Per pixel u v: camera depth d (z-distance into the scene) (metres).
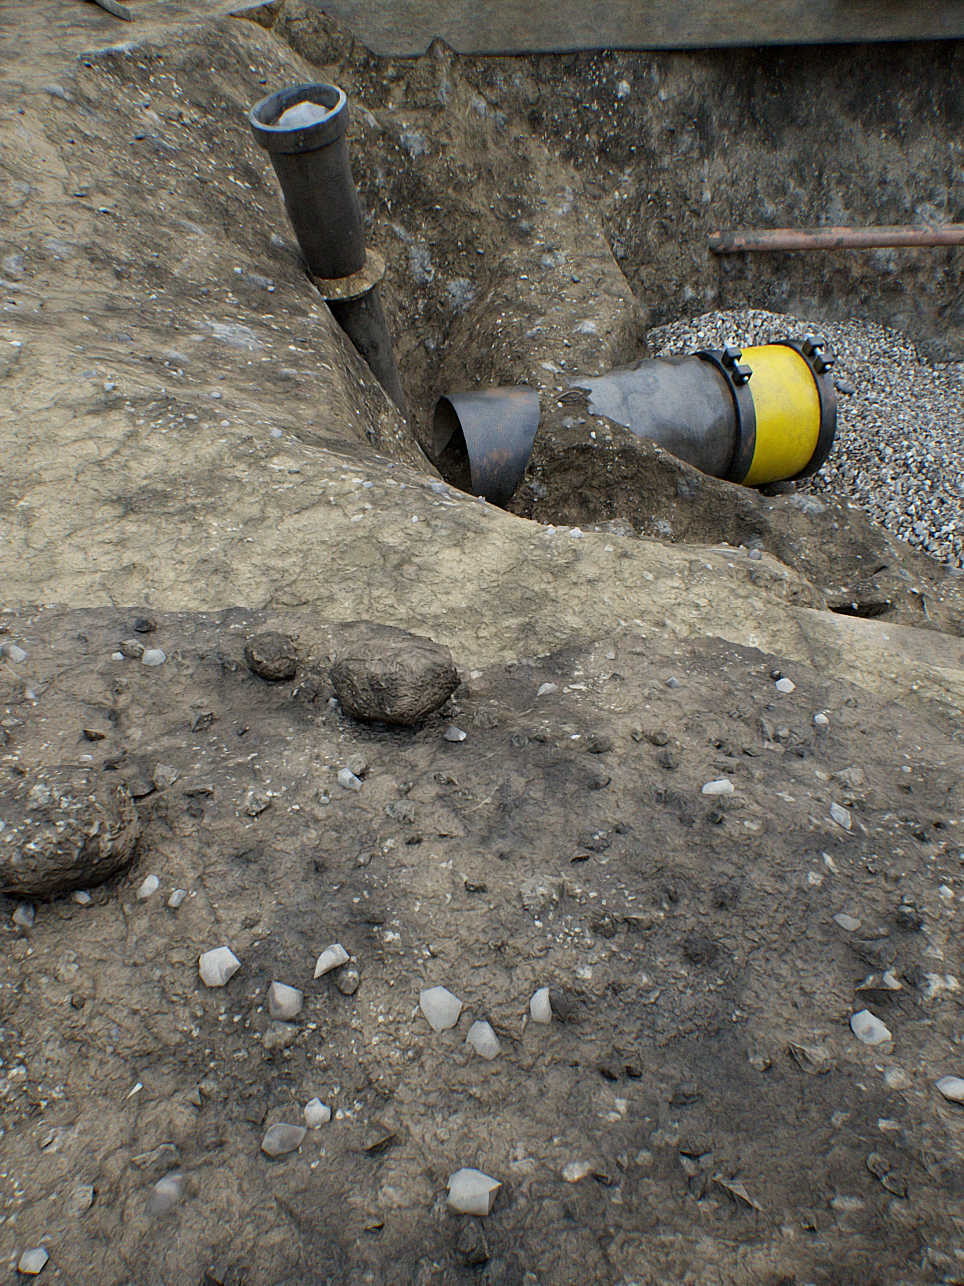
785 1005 0.756
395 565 1.224
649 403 3.089
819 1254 0.544
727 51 3.911
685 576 1.239
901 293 4.470
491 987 0.746
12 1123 0.713
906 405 3.969
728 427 3.181
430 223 3.430
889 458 3.534
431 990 0.743
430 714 1.018
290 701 1.028
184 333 2.043
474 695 1.063
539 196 3.598
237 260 2.436
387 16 3.286
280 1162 0.666
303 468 1.359
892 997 0.771
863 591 1.945
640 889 0.794
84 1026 0.741
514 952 0.762
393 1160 0.655
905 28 3.886
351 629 1.138
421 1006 0.735
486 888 0.796
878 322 4.527
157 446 1.378
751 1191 0.601
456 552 1.247
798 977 0.772
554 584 1.214
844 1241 0.553
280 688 1.046
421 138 3.365
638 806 0.871
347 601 1.175
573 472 3.020
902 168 4.328
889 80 4.244
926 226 4.114
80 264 2.108
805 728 1.014
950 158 4.386
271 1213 0.627
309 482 1.338
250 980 0.755
